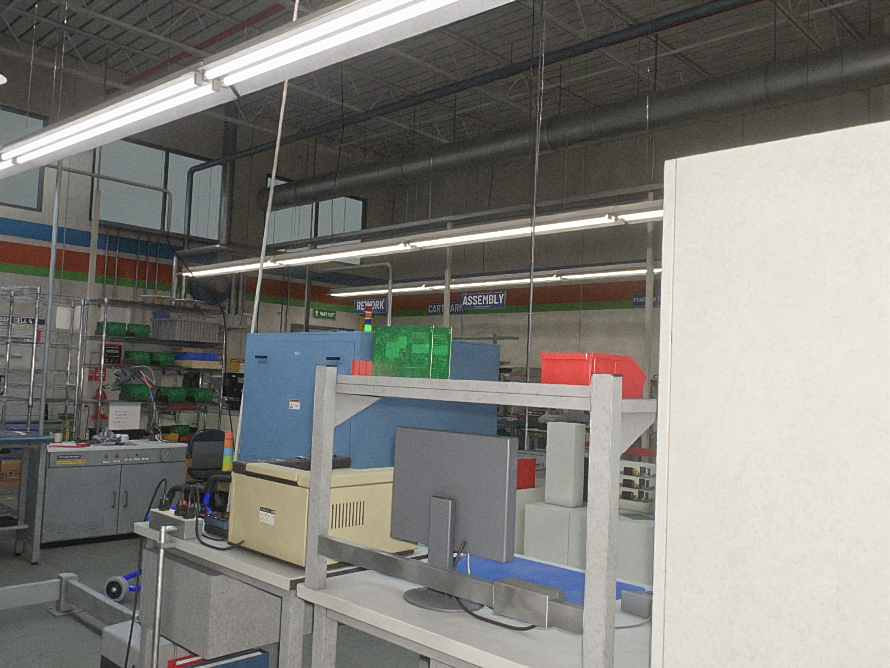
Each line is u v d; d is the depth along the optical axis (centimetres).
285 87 564.7
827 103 945.8
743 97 713.2
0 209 991.8
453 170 979.5
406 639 155.7
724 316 107.1
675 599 109.2
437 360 177.7
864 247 95.4
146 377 646.1
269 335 506.8
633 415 131.4
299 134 968.3
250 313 1243.5
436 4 281.1
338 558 167.0
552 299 1210.6
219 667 231.9
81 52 1044.5
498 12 880.1
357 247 856.8
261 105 1223.0
